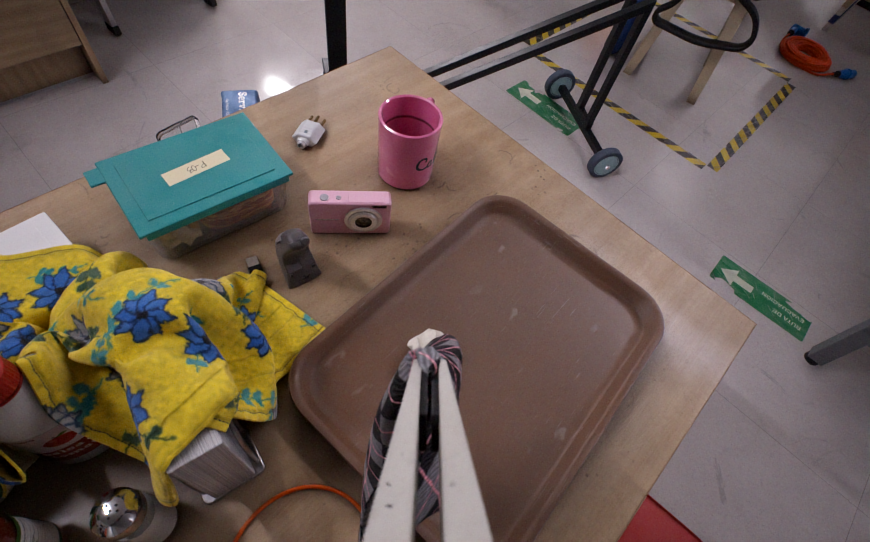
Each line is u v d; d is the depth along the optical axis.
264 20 2.018
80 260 0.462
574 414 0.498
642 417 0.511
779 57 2.499
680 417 0.518
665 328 0.578
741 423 1.333
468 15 2.276
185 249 0.540
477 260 0.587
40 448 0.360
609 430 0.498
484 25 2.249
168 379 0.327
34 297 0.433
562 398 0.506
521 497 0.446
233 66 1.831
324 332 0.487
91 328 0.353
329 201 0.535
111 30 1.806
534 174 0.689
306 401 0.451
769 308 1.572
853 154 2.120
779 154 2.040
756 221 1.791
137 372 0.326
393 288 0.538
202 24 1.942
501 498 0.443
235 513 0.409
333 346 0.496
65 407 0.338
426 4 2.274
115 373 0.359
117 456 0.419
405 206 0.621
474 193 0.652
